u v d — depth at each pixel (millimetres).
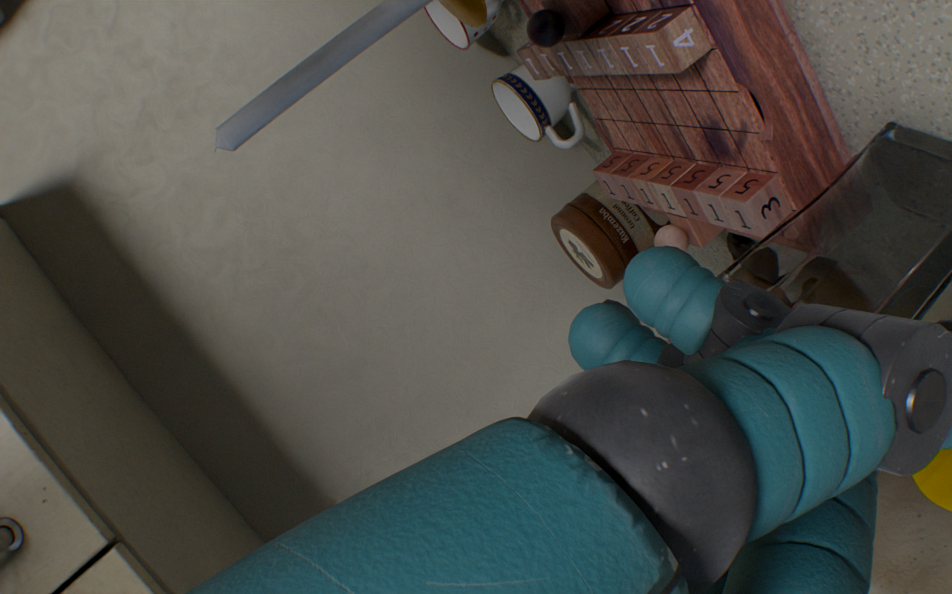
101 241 707
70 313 685
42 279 675
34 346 551
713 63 405
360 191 744
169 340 717
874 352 66
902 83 359
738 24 387
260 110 297
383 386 747
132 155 711
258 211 729
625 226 661
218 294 724
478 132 760
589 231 659
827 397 61
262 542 720
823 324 73
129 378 711
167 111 716
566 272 773
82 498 461
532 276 768
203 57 721
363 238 744
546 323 771
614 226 659
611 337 122
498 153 763
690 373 62
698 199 474
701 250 707
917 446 68
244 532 695
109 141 708
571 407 56
